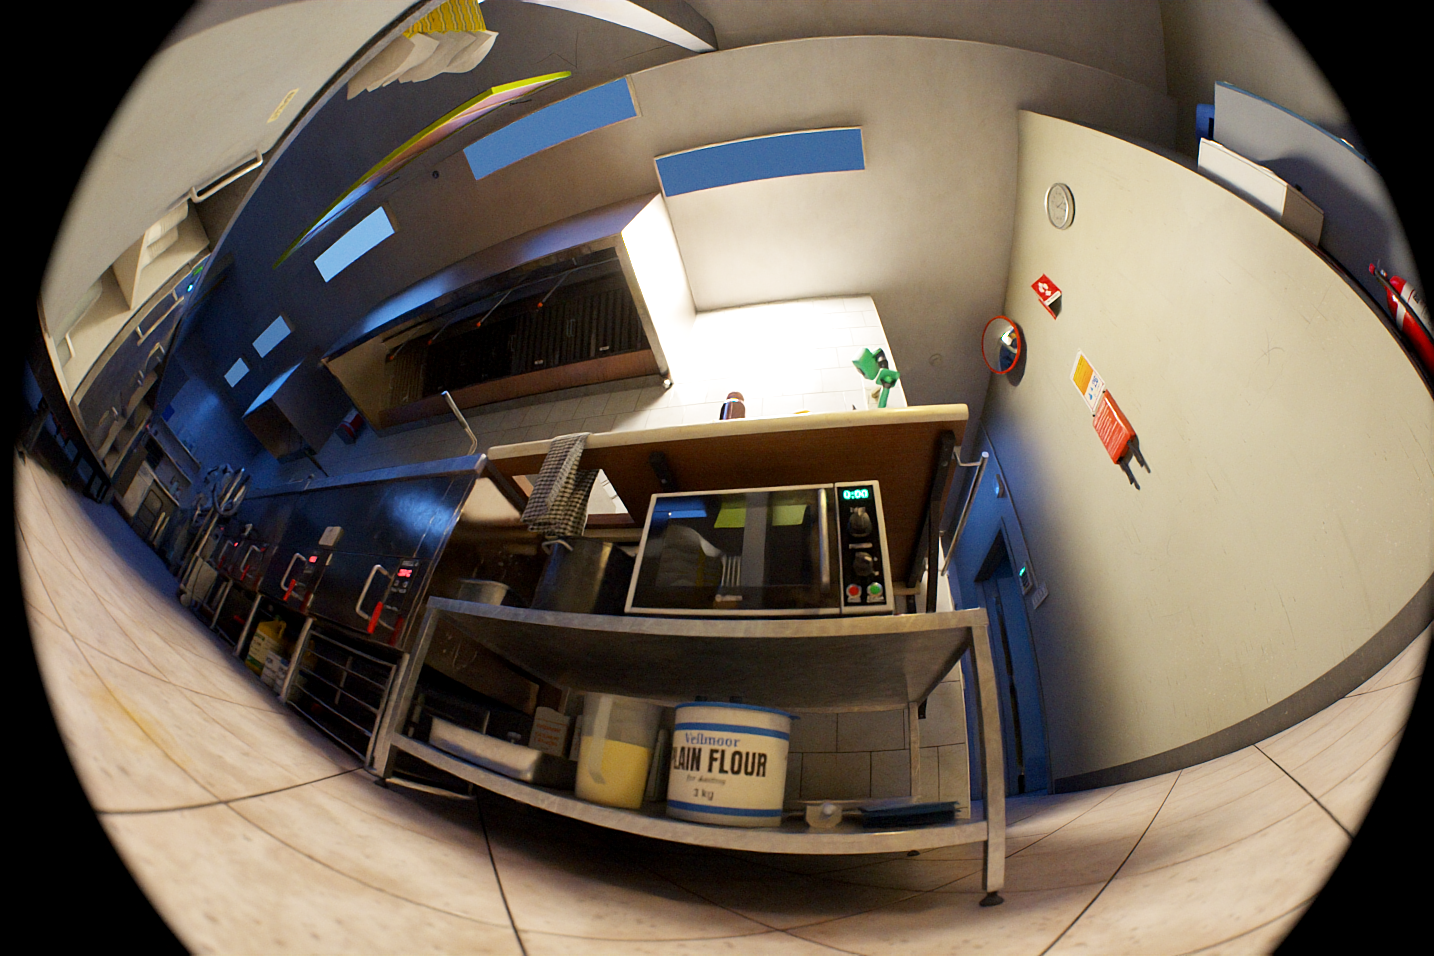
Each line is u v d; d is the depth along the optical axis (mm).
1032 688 2955
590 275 2616
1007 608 3491
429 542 952
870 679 867
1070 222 1513
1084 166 1231
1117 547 1523
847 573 695
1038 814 1057
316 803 270
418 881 232
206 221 391
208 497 3493
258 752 283
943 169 1998
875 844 415
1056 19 1036
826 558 678
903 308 2792
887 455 958
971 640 572
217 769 148
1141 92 1092
